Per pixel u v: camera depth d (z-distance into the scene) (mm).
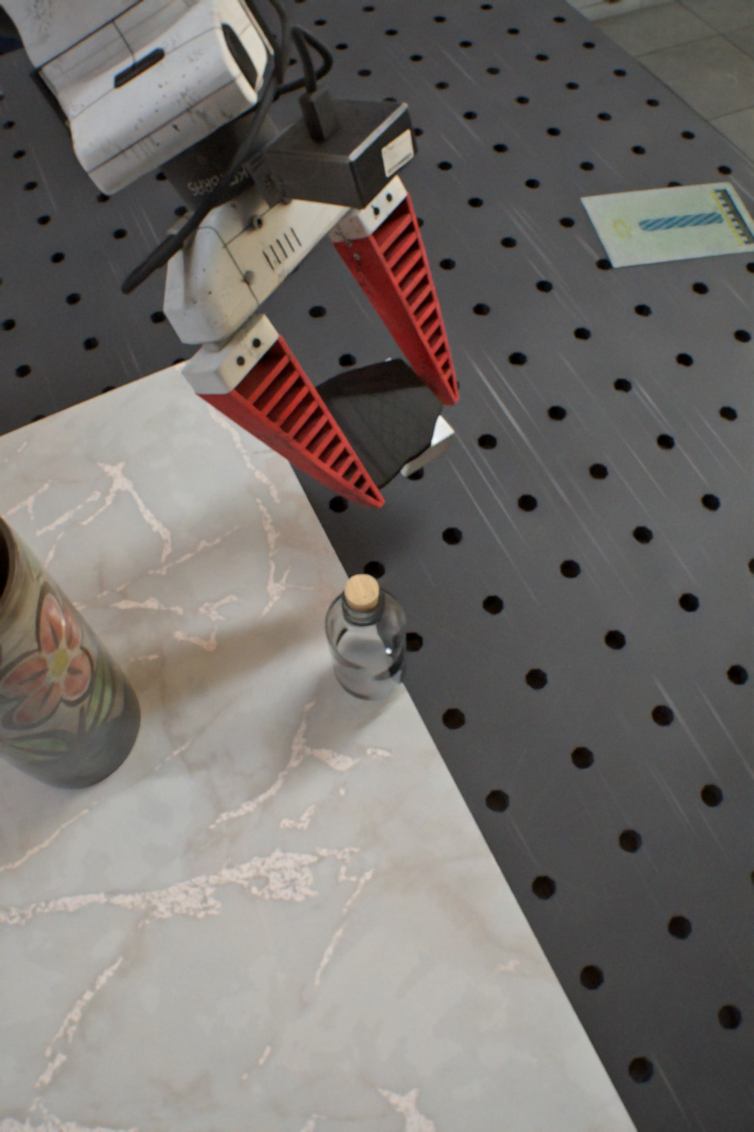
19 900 446
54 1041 412
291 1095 397
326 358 608
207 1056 407
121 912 442
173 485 563
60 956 432
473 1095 393
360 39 793
